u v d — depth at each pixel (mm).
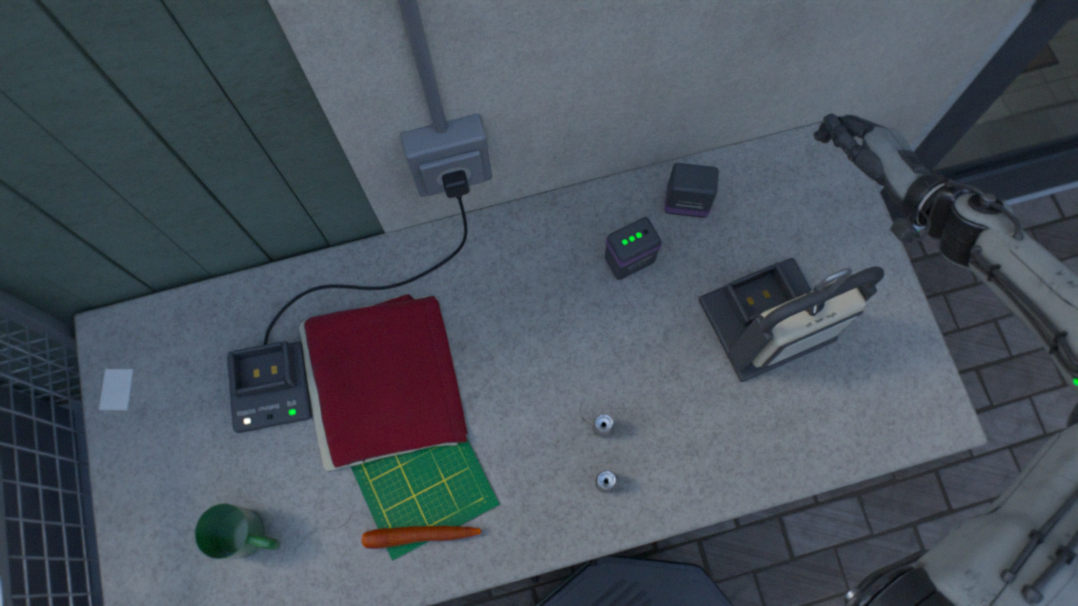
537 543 1196
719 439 1236
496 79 1033
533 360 1280
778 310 1033
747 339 1149
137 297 1347
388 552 1194
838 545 1949
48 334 1290
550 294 1313
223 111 962
